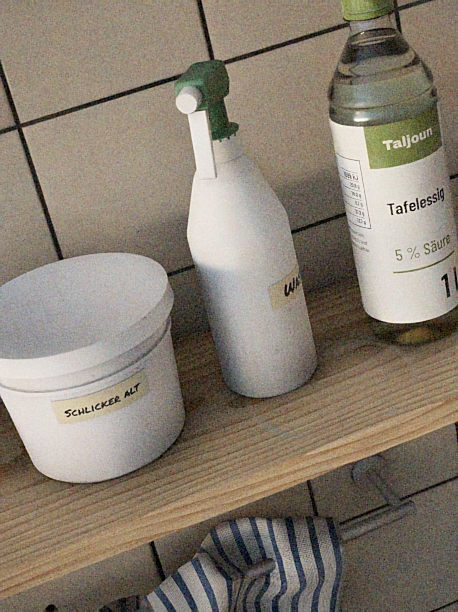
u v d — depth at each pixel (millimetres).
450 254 818
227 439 791
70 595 1002
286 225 786
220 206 762
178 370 887
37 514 762
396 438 777
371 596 1118
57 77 817
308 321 827
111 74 828
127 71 831
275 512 1038
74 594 1003
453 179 957
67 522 747
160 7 820
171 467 776
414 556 1115
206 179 737
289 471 759
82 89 826
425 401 781
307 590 979
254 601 980
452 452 1077
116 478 779
